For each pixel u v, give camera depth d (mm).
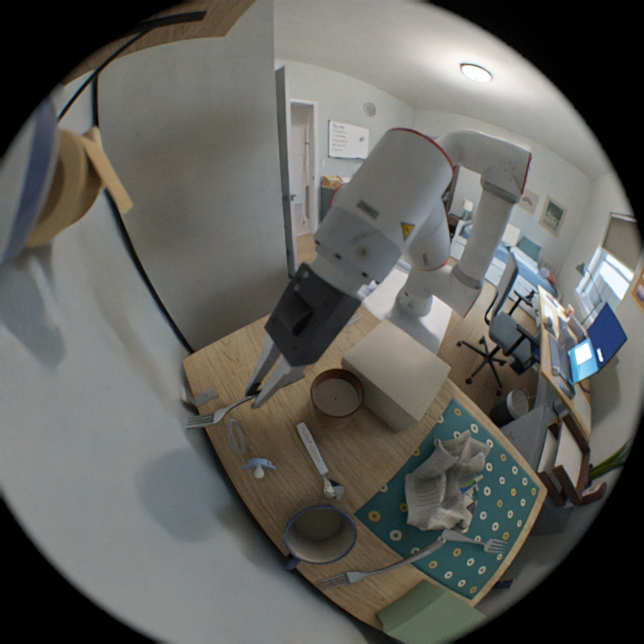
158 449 153
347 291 170
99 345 134
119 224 277
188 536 88
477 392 1164
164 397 248
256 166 373
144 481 98
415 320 641
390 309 679
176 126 203
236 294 590
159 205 302
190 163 283
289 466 270
